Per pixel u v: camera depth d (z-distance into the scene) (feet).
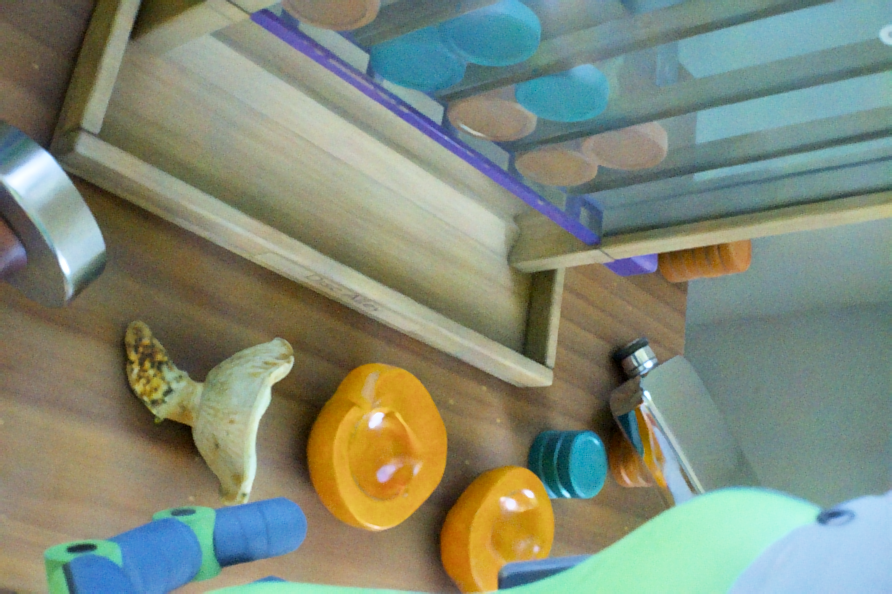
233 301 1.278
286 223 1.331
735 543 0.350
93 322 1.126
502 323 1.640
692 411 1.851
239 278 1.290
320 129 1.380
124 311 1.158
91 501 1.094
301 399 1.342
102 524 1.100
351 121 1.414
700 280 3.626
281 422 1.312
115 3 1.123
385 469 1.356
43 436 1.061
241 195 1.281
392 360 1.476
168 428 1.184
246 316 1.291
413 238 1.508
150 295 1.188
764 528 0.352
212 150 1.254
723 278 3.579
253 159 1.302
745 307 3.805
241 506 0.813
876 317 3.556
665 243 1.502
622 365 1.883
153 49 1.187
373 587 1.395
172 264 1.216
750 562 0.343
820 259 3.307
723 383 3.874
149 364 1.119
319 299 1.386
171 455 1.182
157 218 1.207
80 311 1.115
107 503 1.109
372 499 1.293
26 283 0.992
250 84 1.296
